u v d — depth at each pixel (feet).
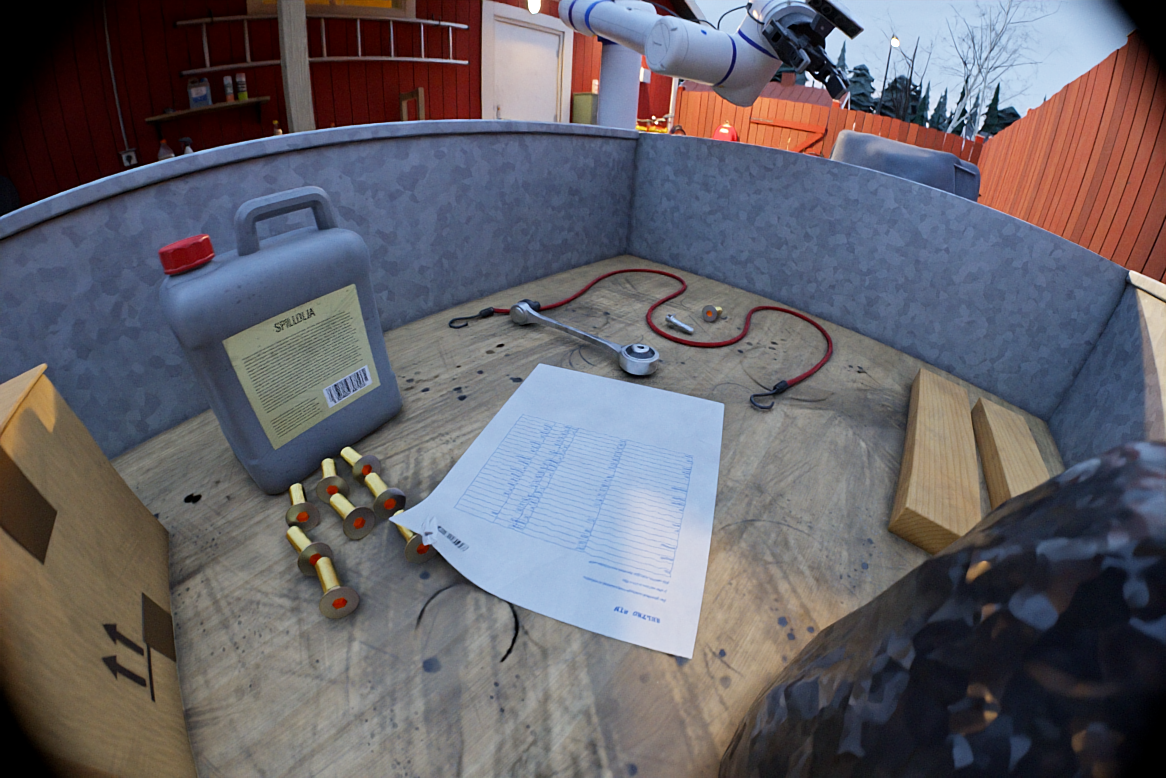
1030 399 1.710
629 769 0.600
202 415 1.335
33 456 0.389
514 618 0.861
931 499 1.031
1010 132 6.439
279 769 0.493
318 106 7.251
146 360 1.086
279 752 0.520
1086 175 2.721
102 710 0.304
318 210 1.021
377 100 8.265
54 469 0.443
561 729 0.662
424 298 2.099
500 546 1.019
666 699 0.720
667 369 1.809
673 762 0.610
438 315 2.172
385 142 1.522
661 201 2.940
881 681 0.332
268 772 0.481
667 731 0.663
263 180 1.202
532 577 0.952
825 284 2.408
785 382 1.702
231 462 1.149
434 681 0.716
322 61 6.580
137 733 0.349
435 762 0.580
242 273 0.783
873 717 0.307
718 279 2.936
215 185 1.063
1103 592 0.173
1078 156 2.930
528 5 9.539
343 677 0.685
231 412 0.862
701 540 1.067
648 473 1.273
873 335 2.322
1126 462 0.243
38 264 0.632
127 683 0.400
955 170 3.759
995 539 0.344
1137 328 0.973
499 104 11.080
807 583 0.950
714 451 1.371
